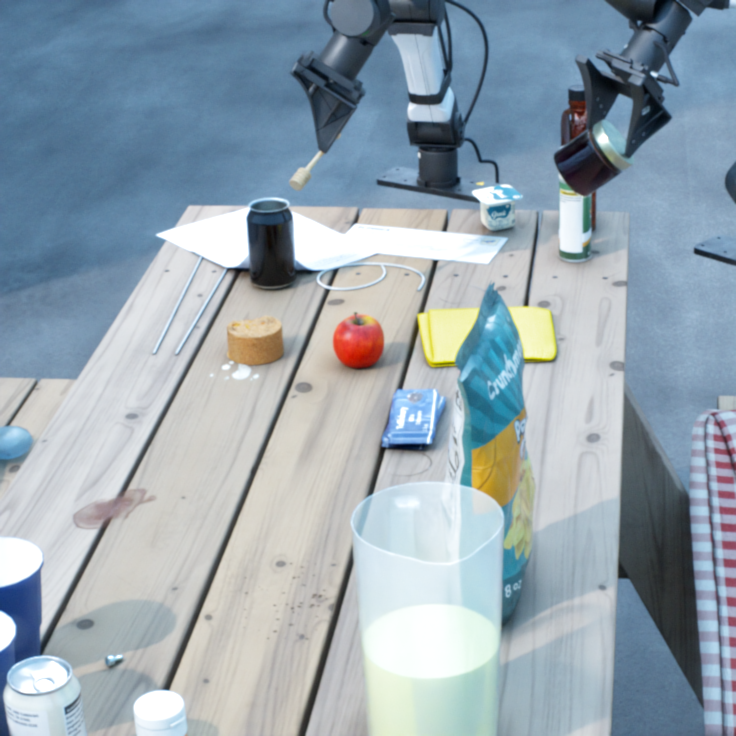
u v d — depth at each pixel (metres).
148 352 2.463
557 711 1.698
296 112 5.925
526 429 2.217
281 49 6.627
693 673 2.816
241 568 1.953
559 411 2.257
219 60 6.529
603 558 1.941
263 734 1.685
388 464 2.151
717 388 3.993
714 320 4.320
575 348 2.420
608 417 2.236
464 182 2.990
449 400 2.296
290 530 2.022
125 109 6.039
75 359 4.264
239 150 5.598
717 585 2.438
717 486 2.677
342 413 2.275
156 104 6.074
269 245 2.603
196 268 2.721
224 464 2.167
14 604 1.722
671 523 2.714
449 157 2.955
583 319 2.504
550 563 1.937
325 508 2.063
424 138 2.926
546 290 2.600
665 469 2.679
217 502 2.085
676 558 2.737
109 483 2.135
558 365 2.375
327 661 1.790
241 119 5.882
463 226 2.840
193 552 1.987
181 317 2.565
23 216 5.153
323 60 2.484
